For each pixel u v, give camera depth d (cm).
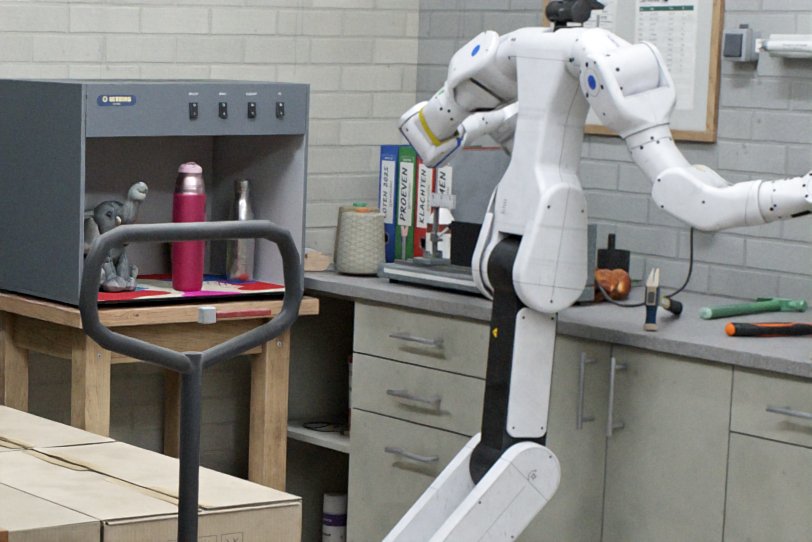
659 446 489.2
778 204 436.9
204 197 565.0
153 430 626.5
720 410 473.5
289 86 570.4
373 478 575.5
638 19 576.3
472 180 600.9
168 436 622.1
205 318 344.9
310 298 579.2
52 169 555.5
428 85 650.4
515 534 481.7
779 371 456.6
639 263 583.1
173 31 611.9
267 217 591.0
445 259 570.6
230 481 404.3
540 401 483.4
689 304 543.8
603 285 542.5
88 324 334.6
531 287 472.6
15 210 572.7
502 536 480.8
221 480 405.1
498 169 604.8
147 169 601.3
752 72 546.9
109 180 596.0
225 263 608.9
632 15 578.1
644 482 493.7
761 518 465.8
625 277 551.1
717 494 475.7
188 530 348.1
